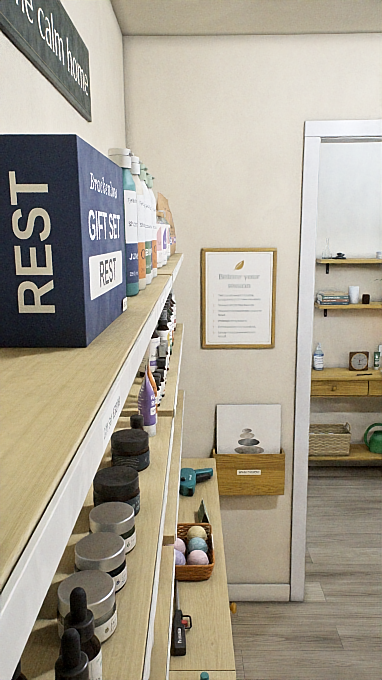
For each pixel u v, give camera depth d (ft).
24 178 1.239
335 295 12.587
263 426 8.291
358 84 7.424
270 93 7.444
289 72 7.395
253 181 7.663
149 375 3.488
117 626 1.768
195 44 7.330
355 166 12.570
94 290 1.406
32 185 1.241
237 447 8.333
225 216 7.755
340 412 13.706
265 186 7.676
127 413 3.887
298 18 6.769
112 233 1.665
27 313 1.298
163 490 2.683
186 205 7.727
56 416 0.822
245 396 8.267
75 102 4.202
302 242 7.779
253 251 7.816
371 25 7.039
